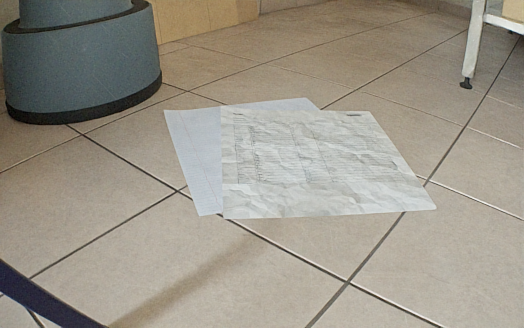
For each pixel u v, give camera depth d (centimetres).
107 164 71.5
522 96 114.4
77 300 45.1
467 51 109.1
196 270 51.1
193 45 138.0
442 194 66.6
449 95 107.8
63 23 80.0
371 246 55.6
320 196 65.2
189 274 50.4
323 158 75.2
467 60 110.2
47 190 63.9
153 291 47.6
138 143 78.3
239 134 82.1
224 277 50.3
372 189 67.2
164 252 53.5
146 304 45.8
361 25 178.2
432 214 61.8
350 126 87.0
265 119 88.2
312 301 47.3
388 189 67.4
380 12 214.9
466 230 58.3
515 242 55.5
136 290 47.5
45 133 81.4
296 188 66.9
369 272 51.3
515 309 44.2
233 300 47.1
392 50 143.9
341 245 55.8
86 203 61.6
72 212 59.4
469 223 59.8
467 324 43.1
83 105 84.6
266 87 104.6
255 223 59.4
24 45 76.8
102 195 63.6
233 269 51.5
